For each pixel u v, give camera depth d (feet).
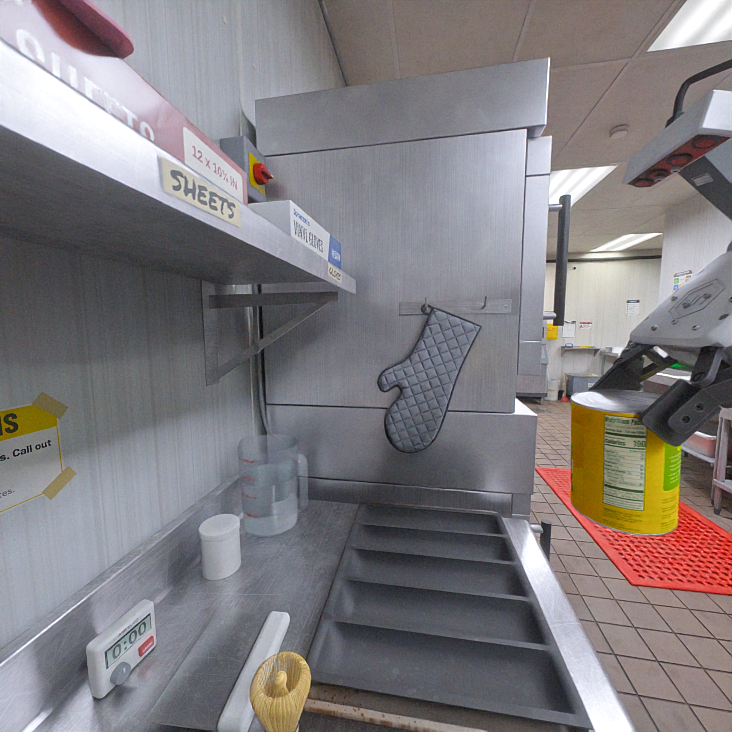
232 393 2.728
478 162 2.488
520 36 5.241
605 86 6.361
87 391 1.562
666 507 0.851
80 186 0.813
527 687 1.349
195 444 2.298
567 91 6.489
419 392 2.598
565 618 1.688
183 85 2.142
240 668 1.411
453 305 2.612
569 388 20.148
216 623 1.628
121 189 0.831
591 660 1.474
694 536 6.988
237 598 1.826
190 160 0.974
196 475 2.312
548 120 7.391
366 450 2.884
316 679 1.300
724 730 3.655
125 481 1.766
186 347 2.200
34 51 0.575
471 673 1.402
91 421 1.582
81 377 1.534
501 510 2.721
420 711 1.275
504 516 2.721
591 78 6.155
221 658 1.454
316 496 3.017
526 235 2.567
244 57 2.839
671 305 0.951
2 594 1.257
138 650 1.462
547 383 18.969
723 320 0.748
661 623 4.982
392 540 2.271
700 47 5.461
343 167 2.674
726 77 6.132
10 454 1.272
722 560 6.264
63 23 0.622
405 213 2.622
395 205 2.630
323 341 2.855
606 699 1.319
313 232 1.752
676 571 5.989
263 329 2.947
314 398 2.924
